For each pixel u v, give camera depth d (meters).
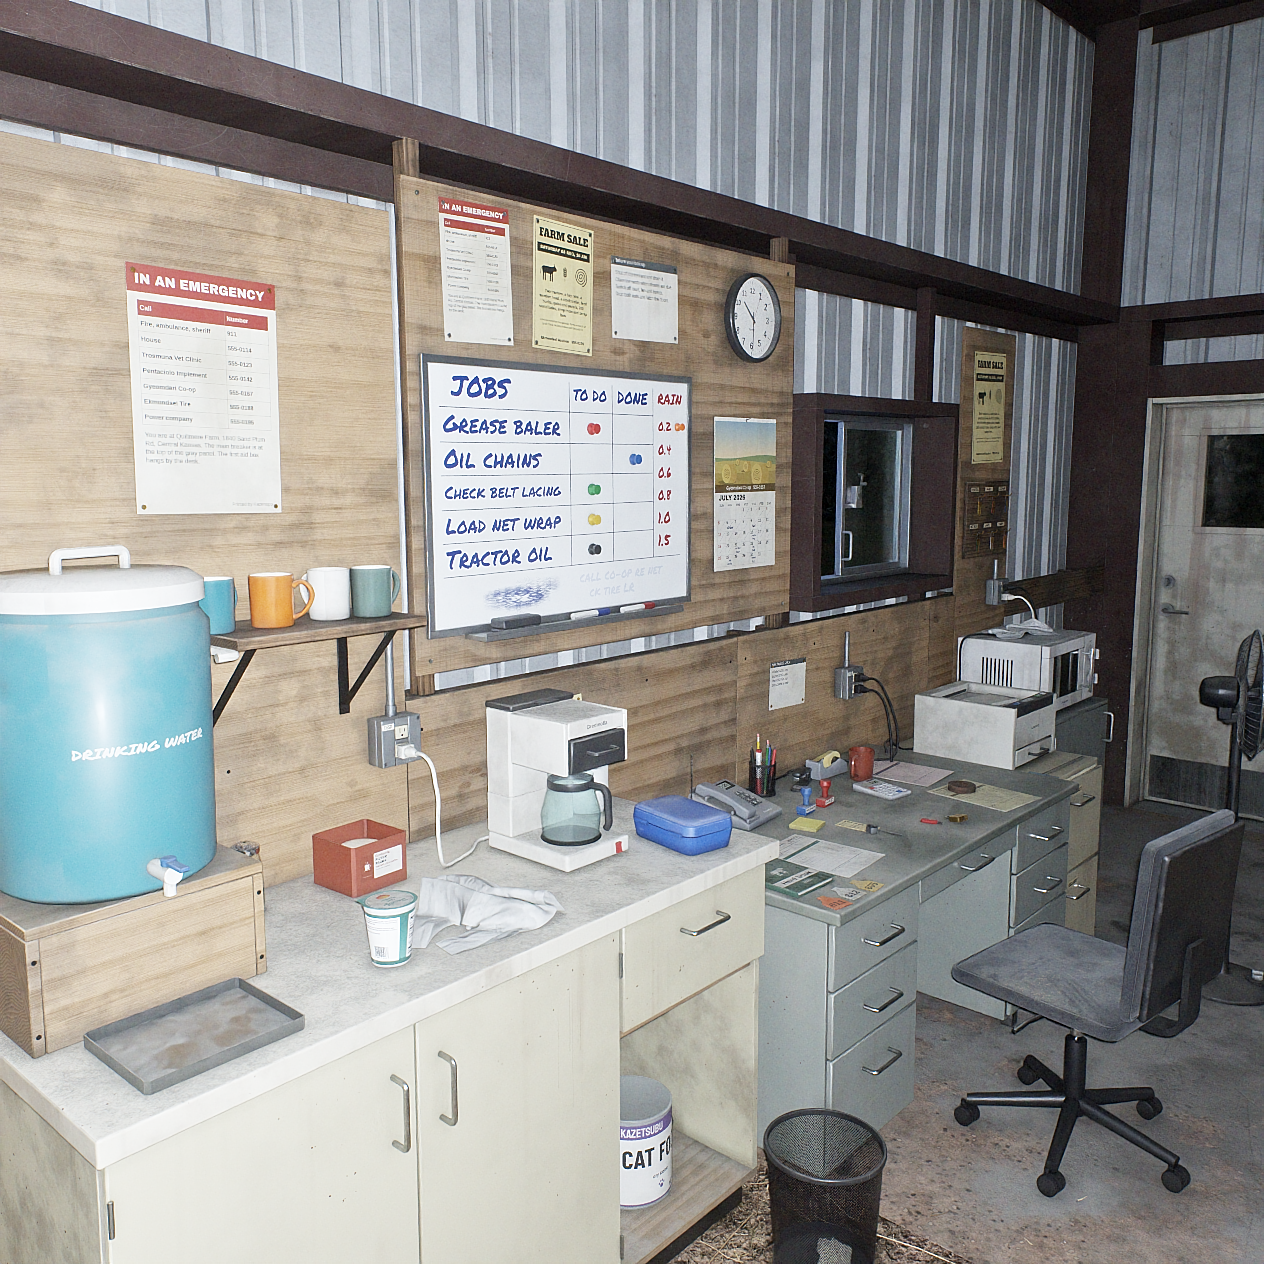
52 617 1.598
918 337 4.366
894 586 4.067
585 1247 2.164
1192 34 5.322
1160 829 5.360
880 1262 2.474
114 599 1.614
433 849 2.451
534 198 2.865
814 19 3.772
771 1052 2.643
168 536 2.029
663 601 3.066
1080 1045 2.868
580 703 2.451
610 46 3.044
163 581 1.676
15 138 1.794
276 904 2.151
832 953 2.500
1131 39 5.334
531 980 1.990
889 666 4.060
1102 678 5.712
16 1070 1.578
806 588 3.677
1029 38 4.922
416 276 2.383
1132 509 5.532
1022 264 5.083
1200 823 2.636
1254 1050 3.361
